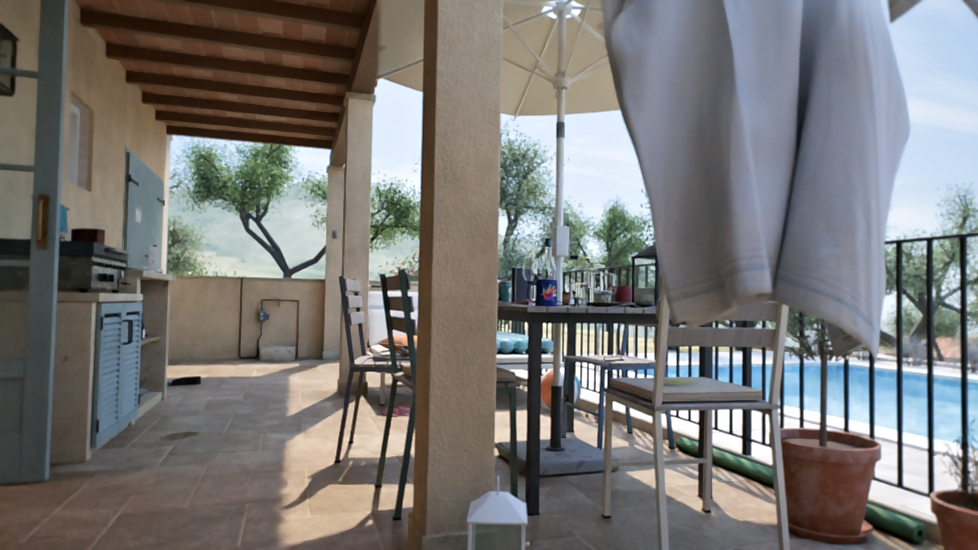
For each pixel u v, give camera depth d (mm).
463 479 1766
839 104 1244
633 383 2073
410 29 2795
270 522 2087
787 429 2279
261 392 4919
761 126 1236
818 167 1236
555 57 3384
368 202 4969
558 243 2929
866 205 1206
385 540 1949
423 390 1811
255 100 6144
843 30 1280
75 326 2792
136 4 4167
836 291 1168
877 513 2133
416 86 3453
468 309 1783
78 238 3829
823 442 2118
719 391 1920
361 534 1998
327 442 3255
